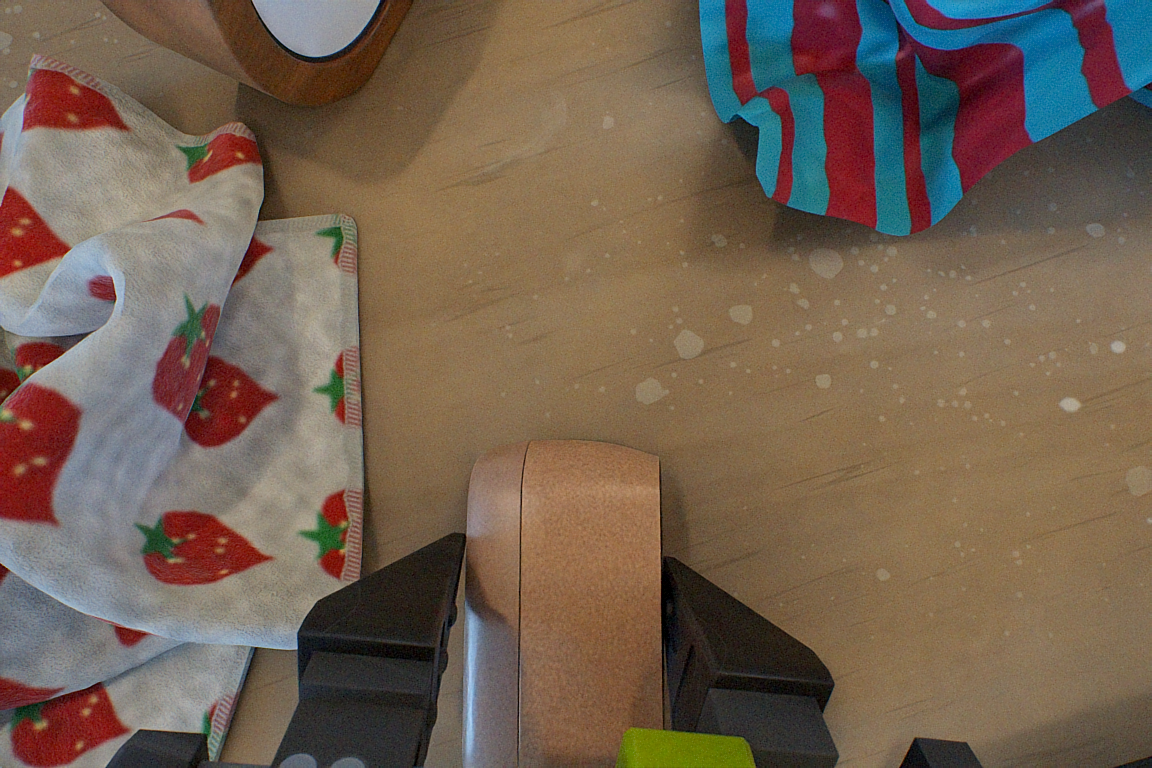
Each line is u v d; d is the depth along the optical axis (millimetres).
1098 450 209
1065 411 211
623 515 178
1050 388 212
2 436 153
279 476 213
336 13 212
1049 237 219
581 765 168
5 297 191
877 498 210
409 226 229
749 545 210
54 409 157
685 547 210
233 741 208
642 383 218
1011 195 222
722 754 117
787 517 210
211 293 194
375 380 222
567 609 172
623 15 237
